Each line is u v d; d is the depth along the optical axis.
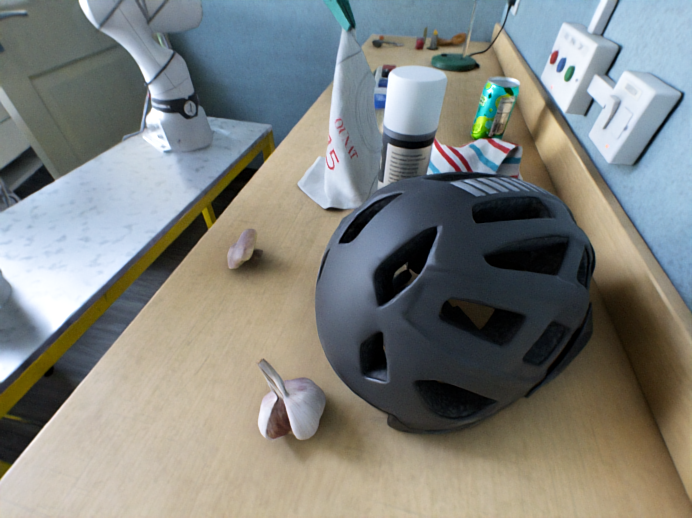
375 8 1.439
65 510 0.237
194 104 0.908
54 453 0.263
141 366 0.318
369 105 0.482
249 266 0.418
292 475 0.256
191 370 0.316
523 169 0.613
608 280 0.384
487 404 0.239
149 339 0.340
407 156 0.389
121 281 0.625
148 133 1.016
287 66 1.687
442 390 0.255
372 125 0.505
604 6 0.511
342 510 0.241
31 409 1.145
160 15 0.750
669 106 0.355
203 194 0.816
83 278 0.595
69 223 0.707
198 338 0.342
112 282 0.603
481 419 0.247
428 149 0.392
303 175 0.582
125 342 0.337
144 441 0.271
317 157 0.631
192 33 1.678
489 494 0.249
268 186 0.554
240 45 1.667
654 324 0.308
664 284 0.314
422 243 0.223
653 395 0.296
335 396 0.301
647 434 0.282
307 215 0.498
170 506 0.240
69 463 0.259
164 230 0.708
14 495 0.243
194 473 0.256
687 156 0.332
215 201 2.069
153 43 0.807
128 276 0.639
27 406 1.152
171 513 0.237
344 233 0.261
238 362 0.323
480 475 0.258
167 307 0.369
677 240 0.327
